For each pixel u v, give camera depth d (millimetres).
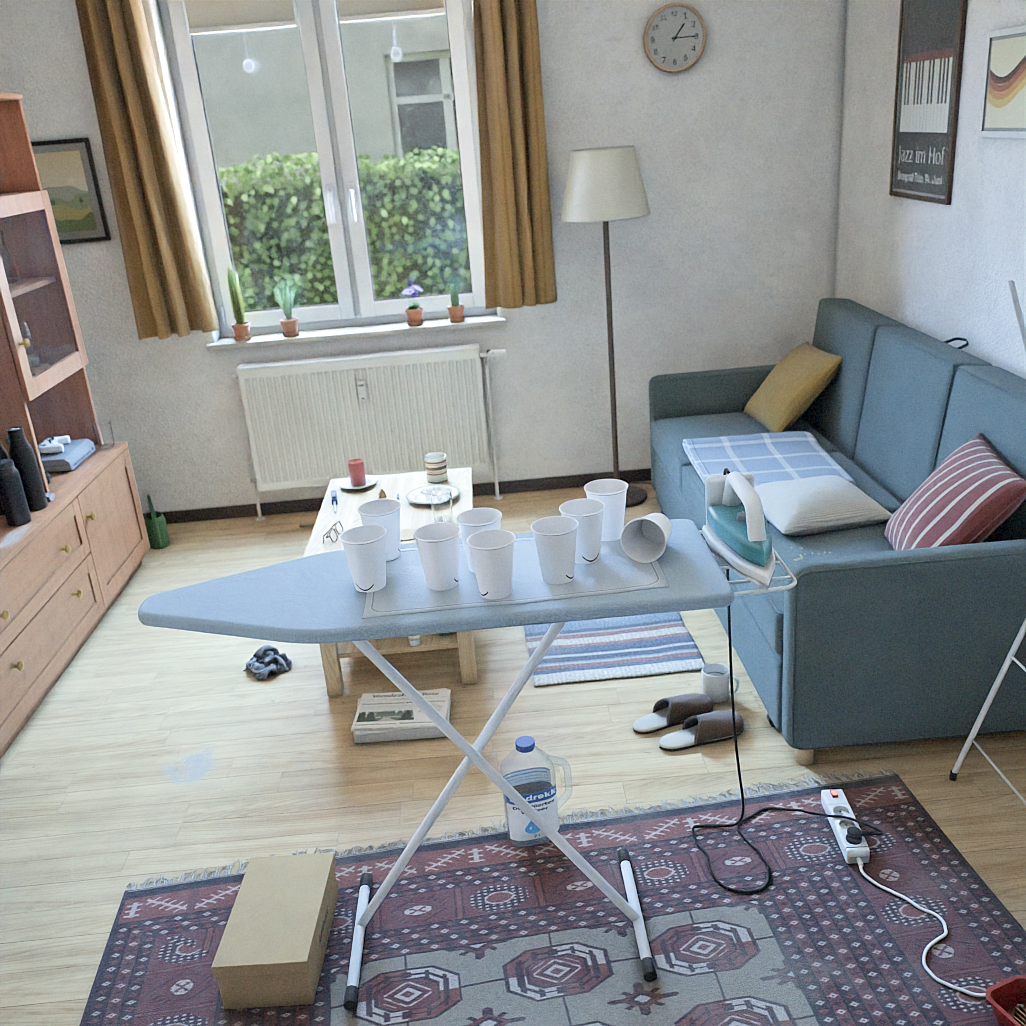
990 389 2896
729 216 4526
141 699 3378
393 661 3478
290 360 4638
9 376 3557
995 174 3169
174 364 4660
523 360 4720
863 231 4262
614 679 3252
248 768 2958
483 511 1993
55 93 4237
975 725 2599
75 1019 2159
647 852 2481
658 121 4371
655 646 3418
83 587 3731
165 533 4629
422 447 4757
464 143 4472
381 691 3300
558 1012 2064
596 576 1911
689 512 3813
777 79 4332
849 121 4312
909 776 2683
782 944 2183
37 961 2323
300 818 2722
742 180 4473
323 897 2262
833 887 2326
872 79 4039
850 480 3471
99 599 3850
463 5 4297
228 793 2853
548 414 4819
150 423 4755
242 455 4829
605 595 1836
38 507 3532
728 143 4415
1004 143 3102
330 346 4660
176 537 4747
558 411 4816
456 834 2609
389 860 2529
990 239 3232
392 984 2165
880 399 3614
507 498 4876
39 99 4243
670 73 4305
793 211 4530
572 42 4247
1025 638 2612
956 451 2888
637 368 4757
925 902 2262
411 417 4701
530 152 4263
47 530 3462
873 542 3023
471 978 2163
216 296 4686
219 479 4868
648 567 1929
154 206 4234
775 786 2681
